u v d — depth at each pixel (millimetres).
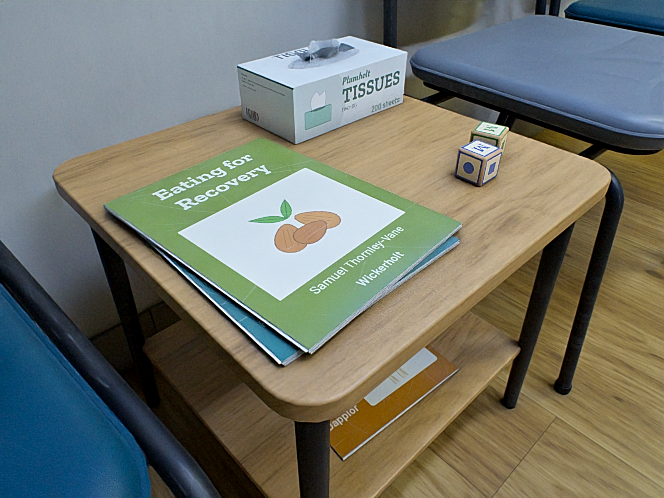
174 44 679
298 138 603
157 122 712
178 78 705
